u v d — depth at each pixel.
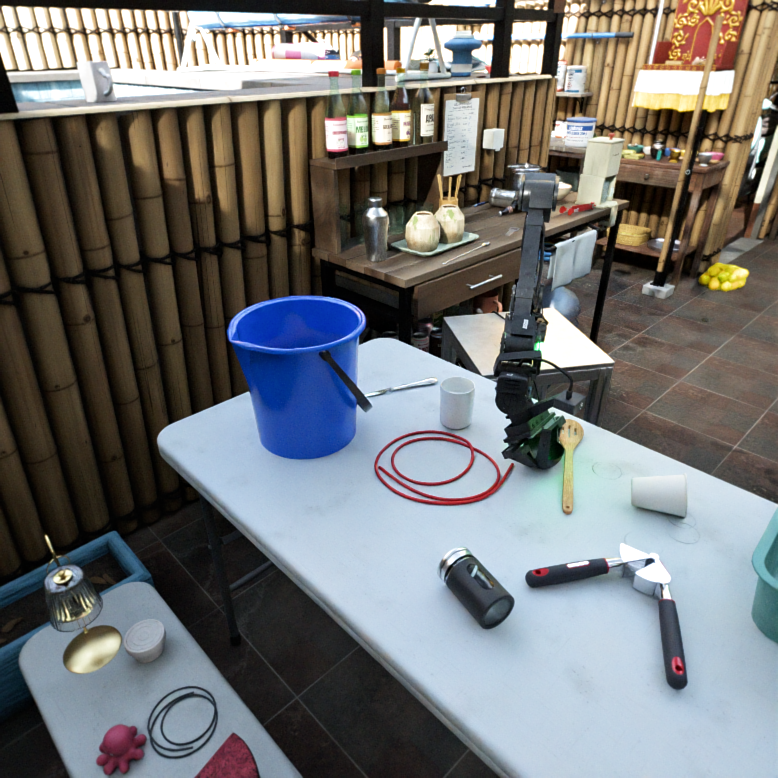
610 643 0.837
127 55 4.285
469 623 0.868
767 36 3.498
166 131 1.638
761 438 2.528
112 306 1.711
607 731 0.730
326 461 1.210
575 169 4.516
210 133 1.747
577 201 2.643
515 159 2.790
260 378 1.129
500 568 0.959
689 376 3.002
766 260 4.570
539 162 2.968
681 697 0.767
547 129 2.889
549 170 4.834
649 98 3.777
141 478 1.996
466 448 1.244
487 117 2.563
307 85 2.231
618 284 4.152
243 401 1.419
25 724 1.491
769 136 5.746
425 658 0.820
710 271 4.064
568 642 0.839
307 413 1.152
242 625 1.739
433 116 2.157
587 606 0.892
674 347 3.288
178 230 1.768
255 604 1.804
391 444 1.255
